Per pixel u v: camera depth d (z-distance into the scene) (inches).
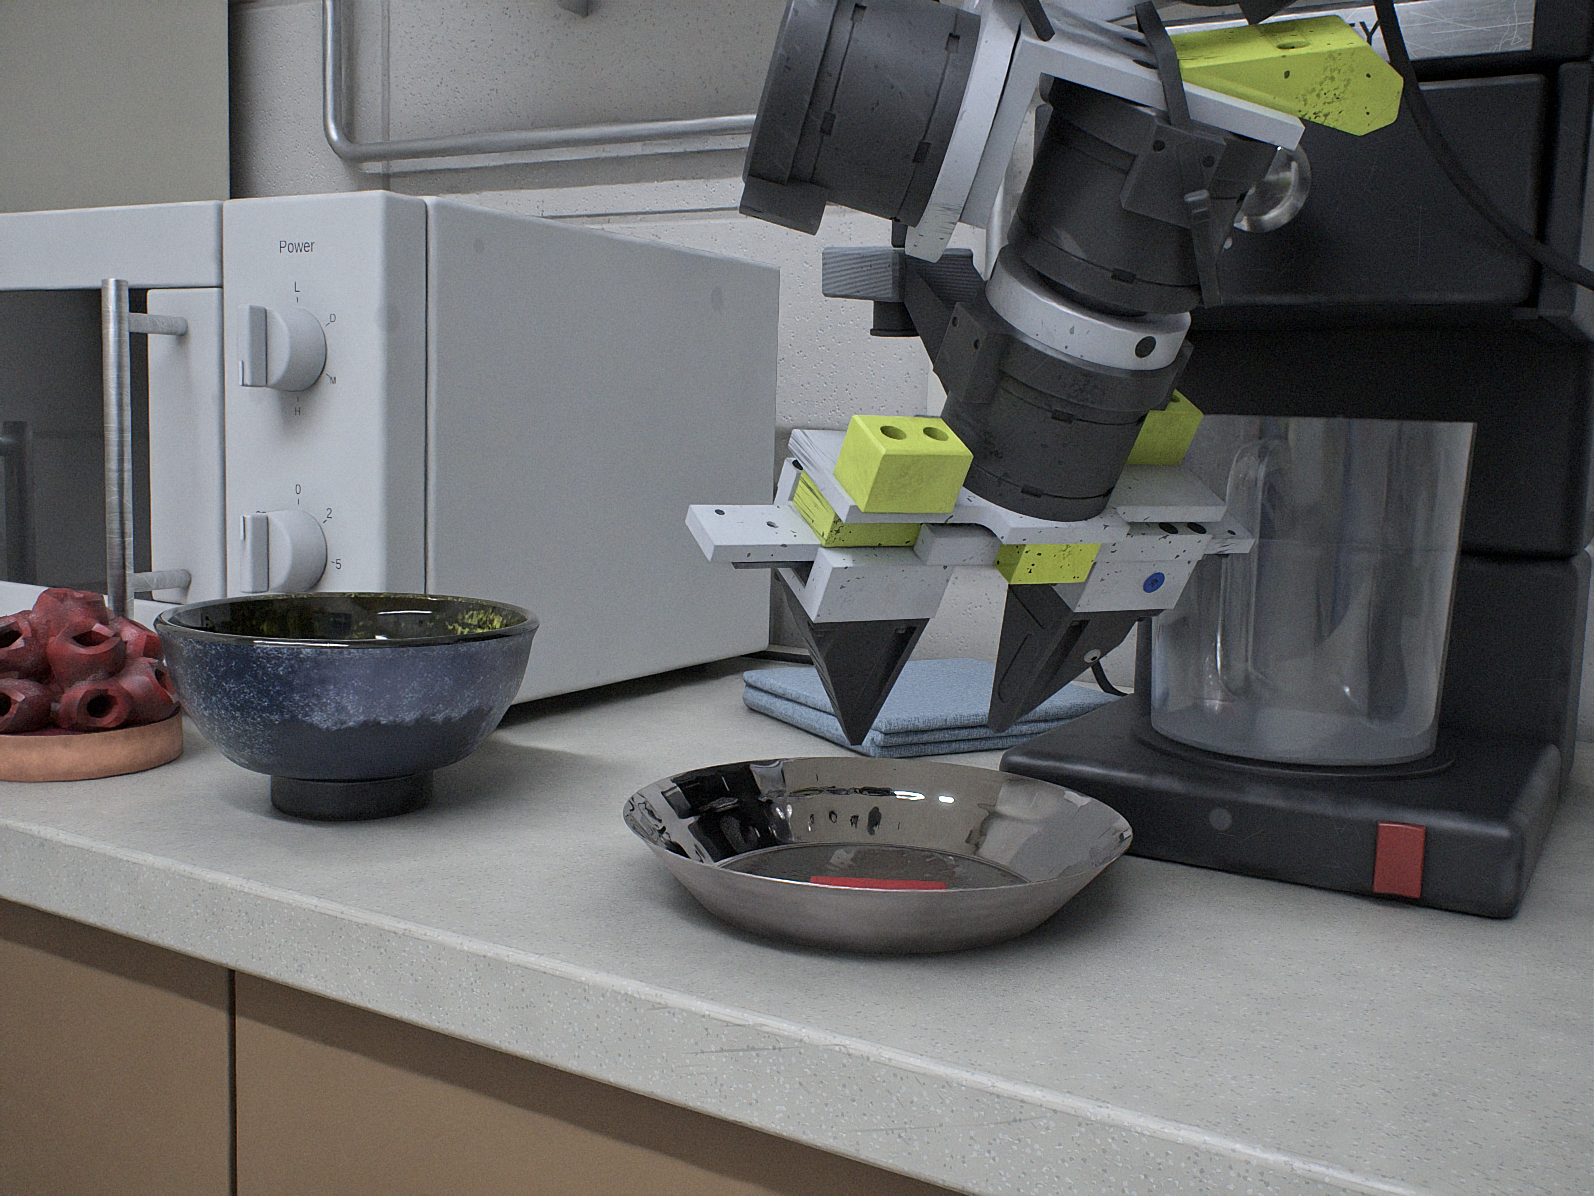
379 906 20.37
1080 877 19.12
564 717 33.33
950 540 17.42
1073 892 19.68
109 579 29.65
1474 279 20.72
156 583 30.34
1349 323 25.86
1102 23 16.47
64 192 48.24
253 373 27.89
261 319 27.94
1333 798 22.26
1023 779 23.93
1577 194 20.23
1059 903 19.68
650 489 35.36
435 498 29.35
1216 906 21.55
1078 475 17.20
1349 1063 16.31
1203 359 29.36
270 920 21.01
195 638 22.67
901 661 18.71
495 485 30.77
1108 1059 16.20
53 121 47.73
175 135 51.51
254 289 29.42
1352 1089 15.66
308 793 24.32
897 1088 16.19
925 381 42.10
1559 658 26.73
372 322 27.92
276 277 29.09
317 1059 21.81
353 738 23.01
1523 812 21.83
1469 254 20.73
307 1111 22.01
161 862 22.16
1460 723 27.61
